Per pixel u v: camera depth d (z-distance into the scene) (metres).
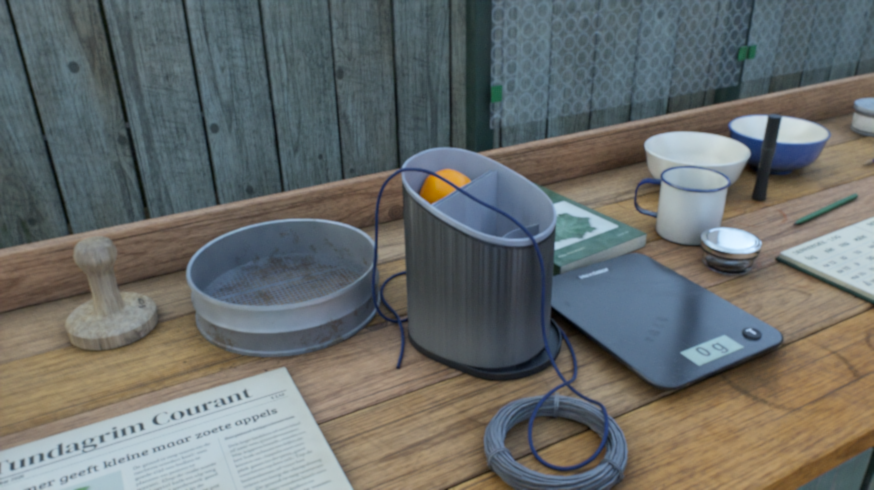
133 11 1.362
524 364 0.698
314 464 0.577
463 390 0.670
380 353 0.725
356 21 1.580
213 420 0.627
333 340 0.737
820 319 0.768
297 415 0.631
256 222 0.908
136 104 1.429
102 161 1.439
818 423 0.622
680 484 0.562
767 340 0.704
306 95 1.591
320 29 1.549
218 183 1.574
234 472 0.571
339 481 0.560
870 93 1.440
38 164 1.386
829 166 1.174
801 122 1.183
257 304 0.785
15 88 1.318
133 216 1.511
